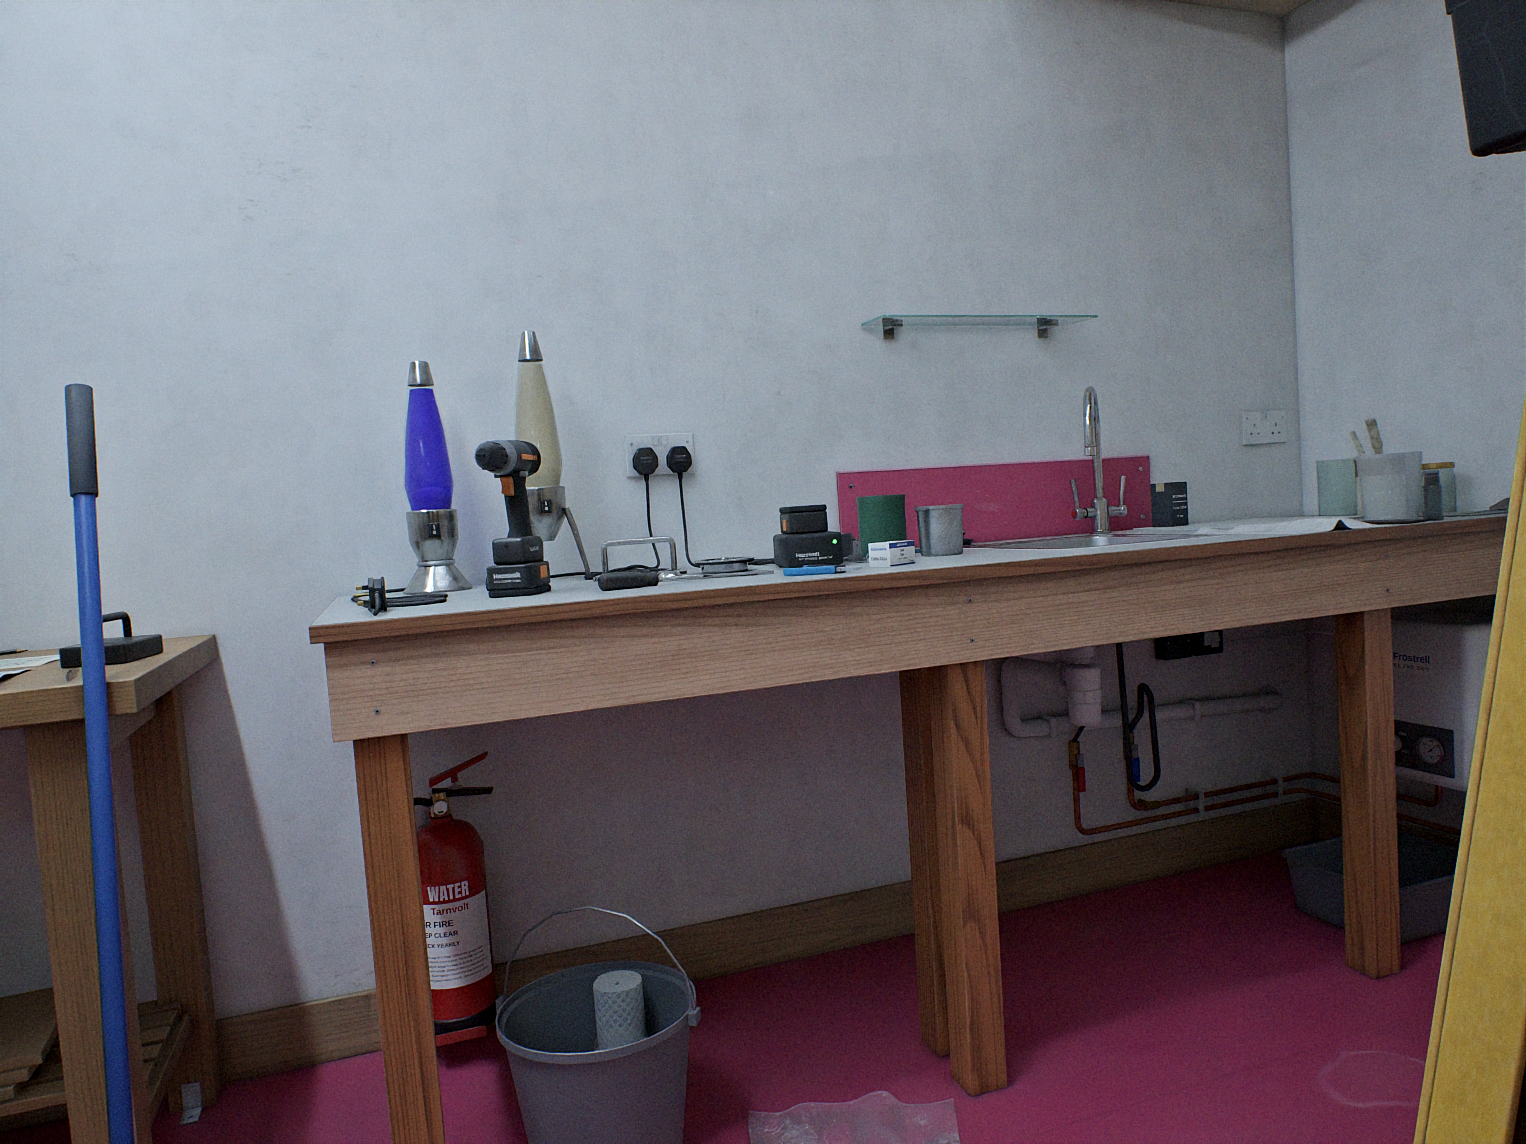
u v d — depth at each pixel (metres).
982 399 2.468
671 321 2.207
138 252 1.870
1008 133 2.468
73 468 1.336
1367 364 2.594
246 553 1.946
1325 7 2.617
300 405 1.969
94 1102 1.357
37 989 1.853
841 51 2.318
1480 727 0.296
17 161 1.803
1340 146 2.612
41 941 1.853
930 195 2.404
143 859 1.825
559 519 1.973
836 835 2.376
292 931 1.994
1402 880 2.489
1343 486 2.690
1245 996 2.022
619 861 2.207
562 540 2.145
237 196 1.921
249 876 1.966
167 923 1.841
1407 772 2.337
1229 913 2.417
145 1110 1.425
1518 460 0.291
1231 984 2.075
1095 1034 1.921
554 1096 1.469
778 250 2.283
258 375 1.943
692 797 2.257
